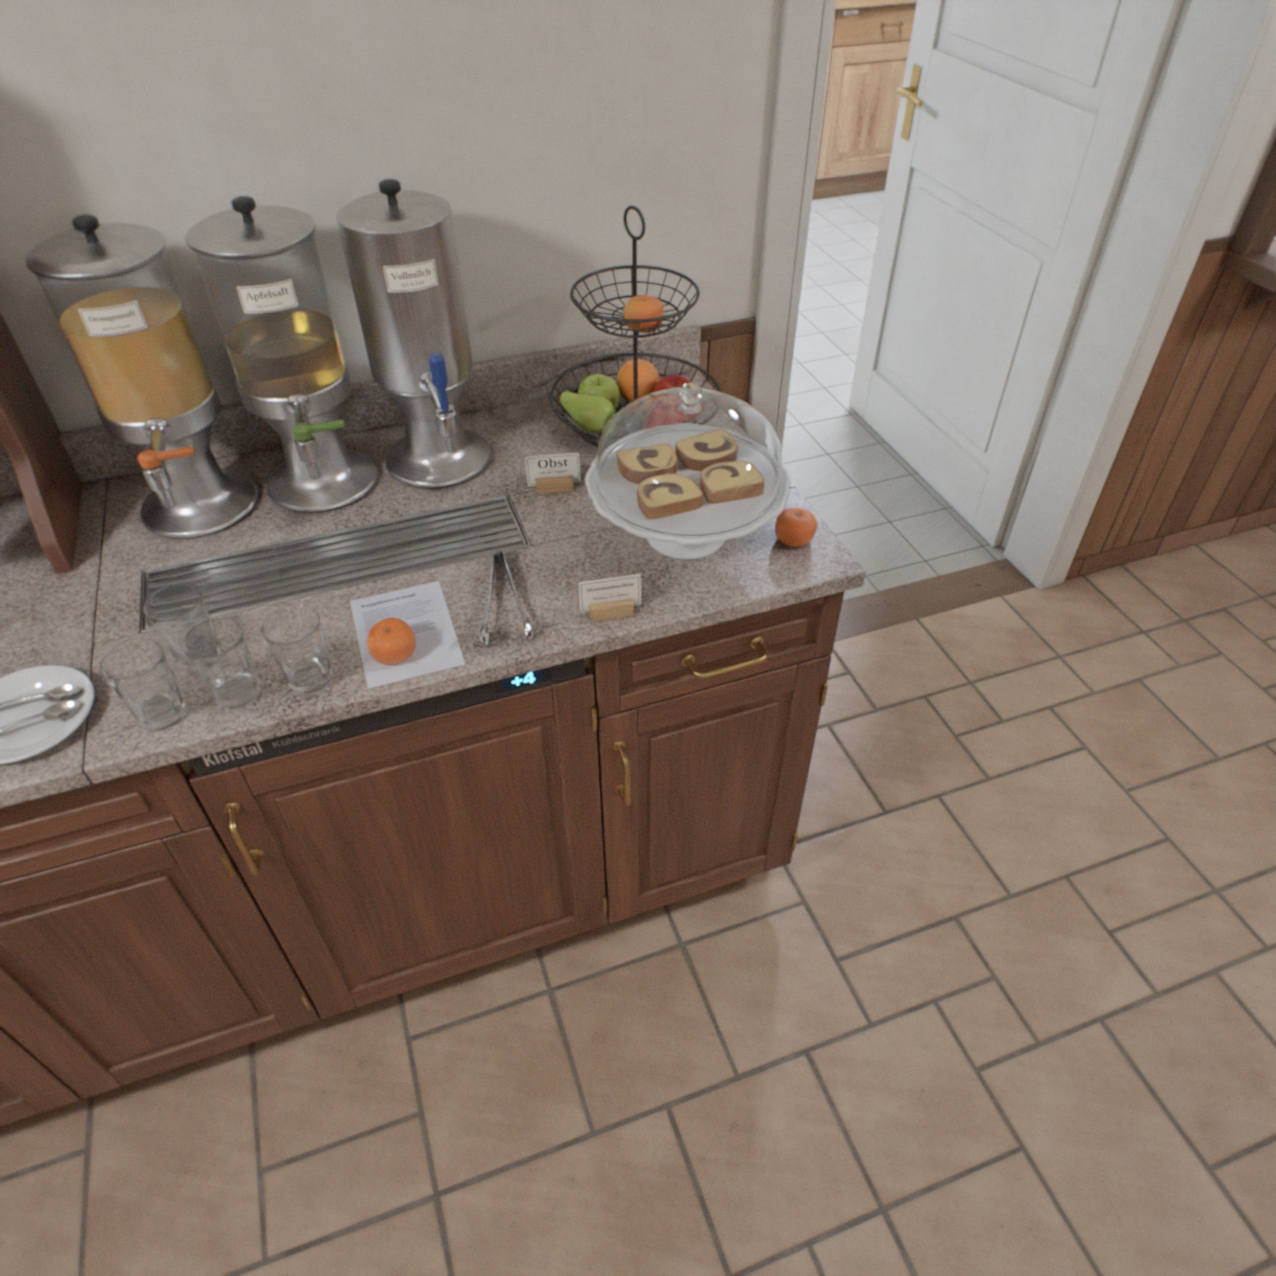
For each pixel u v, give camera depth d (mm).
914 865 2036
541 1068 1727
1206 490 2670
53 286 1340
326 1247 1523
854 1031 1778
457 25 1300
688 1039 1766
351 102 1317
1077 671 2458
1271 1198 1573
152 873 1295
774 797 1737
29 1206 1566
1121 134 2042
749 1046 1756
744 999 1821
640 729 1450
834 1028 1780
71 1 1145
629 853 1678
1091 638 2547
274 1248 1523
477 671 1217
